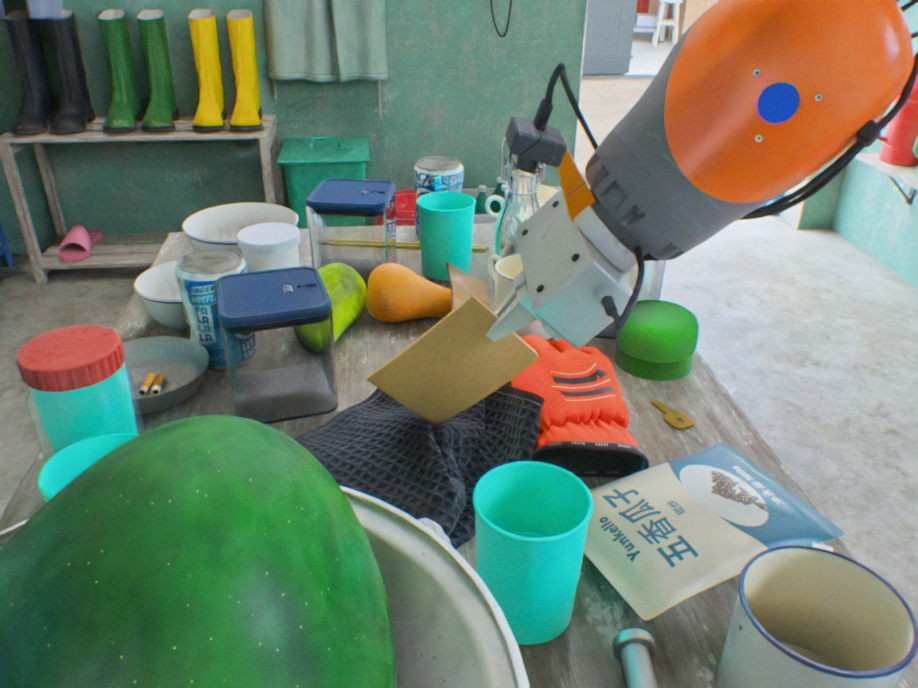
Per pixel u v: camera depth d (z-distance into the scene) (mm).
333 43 2667
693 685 481
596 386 692
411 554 434
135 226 2962
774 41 444
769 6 445
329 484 371
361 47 2646
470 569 414
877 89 445
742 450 694
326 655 307
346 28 2617
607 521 573
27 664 271
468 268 1019
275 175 2891
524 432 649
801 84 445
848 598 467
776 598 487
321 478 366
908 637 416
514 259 890
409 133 2904
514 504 530
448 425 655
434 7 2699
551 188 1113
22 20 2471
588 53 6300
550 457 678
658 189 495
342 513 362
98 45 2639
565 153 513
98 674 268
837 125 455
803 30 438
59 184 2853
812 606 485
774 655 410
